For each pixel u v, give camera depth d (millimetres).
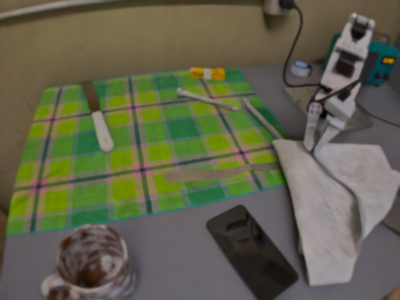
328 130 399
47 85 642
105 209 387
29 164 433
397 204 415
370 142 559
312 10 717
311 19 740
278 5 634
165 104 601
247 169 456
